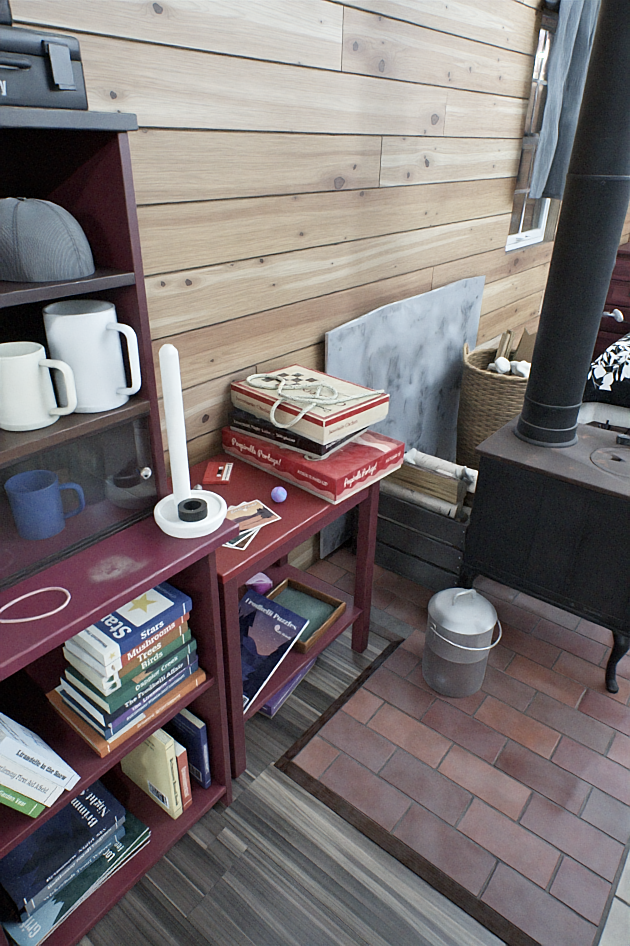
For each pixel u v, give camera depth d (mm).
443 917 1251
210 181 1380
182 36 1224
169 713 1176
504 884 1297
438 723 1648
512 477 1710
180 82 1250
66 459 1293
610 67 1355
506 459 1684
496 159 2423
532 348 2534
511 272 2887
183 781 1319
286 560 1988
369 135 1779
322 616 1762
